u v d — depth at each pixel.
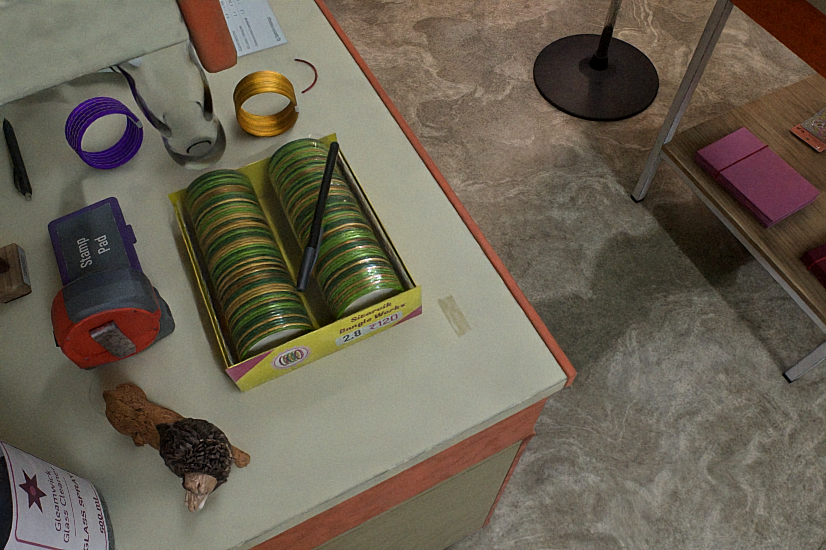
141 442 0.475
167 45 0.122
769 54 1.982
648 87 1.890
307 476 0.464
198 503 0.394
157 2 0.114
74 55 0.115
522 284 1.559
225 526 0.446
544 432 1.362
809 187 1.361
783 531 1.238
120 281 0.470
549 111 1.870
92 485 0.446
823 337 1.459
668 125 1.430
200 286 0.511
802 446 1.327
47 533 0.355
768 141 1.474
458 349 0.515
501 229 1.648
